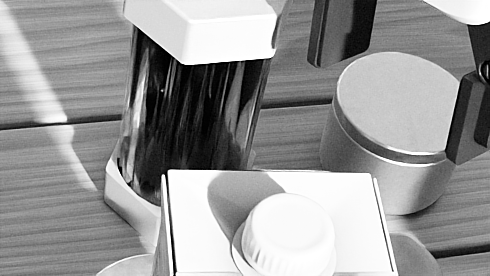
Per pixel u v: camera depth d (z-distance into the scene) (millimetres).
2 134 655
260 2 534
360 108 651
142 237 637
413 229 688
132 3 535
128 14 541
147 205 618
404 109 659
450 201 708
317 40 510
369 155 647
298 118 719
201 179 381
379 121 648
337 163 667
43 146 658
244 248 362
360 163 654
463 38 802
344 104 650
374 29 785
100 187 650
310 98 734
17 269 604
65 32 716
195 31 520
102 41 718
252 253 358
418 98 667
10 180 637
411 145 643
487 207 712
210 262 362
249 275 362
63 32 715
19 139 656
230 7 527
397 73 675
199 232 368
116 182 624
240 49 539
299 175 392
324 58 516
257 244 354
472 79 458
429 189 671
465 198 712
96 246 626
